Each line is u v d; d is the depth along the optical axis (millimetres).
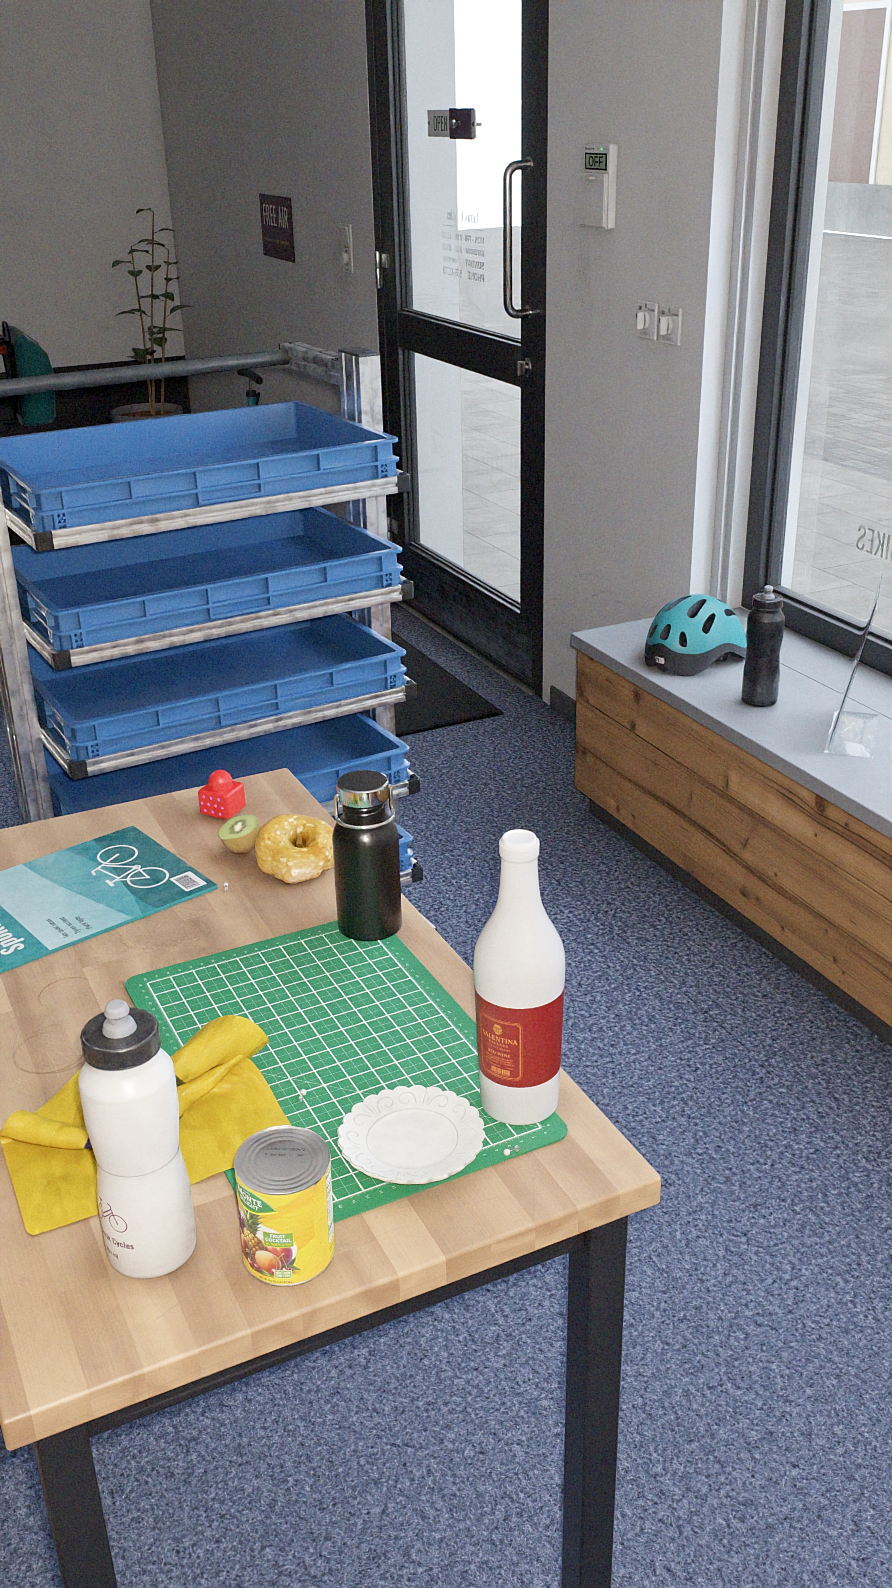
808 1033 2664
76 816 1894
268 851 1727
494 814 3496
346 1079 1372
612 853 3306
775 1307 2068
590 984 2824
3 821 3513
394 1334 2037
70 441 2417
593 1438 1387
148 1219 1118
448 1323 2053
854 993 2626
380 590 2379
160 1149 1101
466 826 3441
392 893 1583
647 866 3247
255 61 5120
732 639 3037
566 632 3927
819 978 2779
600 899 3119
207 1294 1133
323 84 4624
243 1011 1478
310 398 5340
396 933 1615
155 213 6421
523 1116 1297
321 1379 1968
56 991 1523
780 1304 2073
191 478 2158
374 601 2381
